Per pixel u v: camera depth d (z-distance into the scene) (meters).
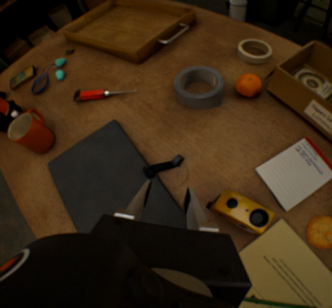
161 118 0.463
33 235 1.187
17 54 1.715
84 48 0.647
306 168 0.356
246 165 0.387
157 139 0.441
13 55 1.688
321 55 0.413
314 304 0.250
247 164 0.388
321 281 0.265
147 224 0.129
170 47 0.570
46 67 0.610
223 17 0.614
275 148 0.392
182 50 0.556
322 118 0.352
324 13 1.781
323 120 0.353
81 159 0.426
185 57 0.541
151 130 0.453
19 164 0.475
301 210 0.332
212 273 0.089
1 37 1.757
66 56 0.646
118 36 0.629
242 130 0.420
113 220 0.125
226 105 0.452
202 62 0.523
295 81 0.359
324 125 0.357
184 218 0.345
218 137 0.422
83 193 0.392
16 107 0.526
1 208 1.311
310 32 1.639
